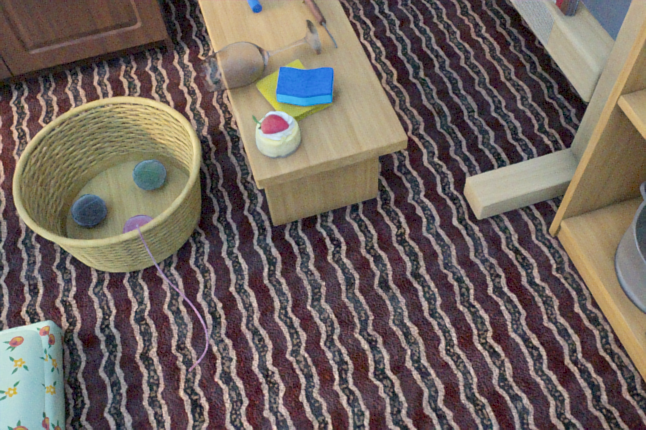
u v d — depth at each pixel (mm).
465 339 1254
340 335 1272
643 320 1183
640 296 1166
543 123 1540
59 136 1395
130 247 1265
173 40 1766
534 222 1391
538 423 1160
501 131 1533
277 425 1182
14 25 1524
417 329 1270
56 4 1509
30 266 1394
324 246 1384
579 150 1378
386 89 1626
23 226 1453
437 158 1499
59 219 1415
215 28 1336
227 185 1487
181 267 1374
